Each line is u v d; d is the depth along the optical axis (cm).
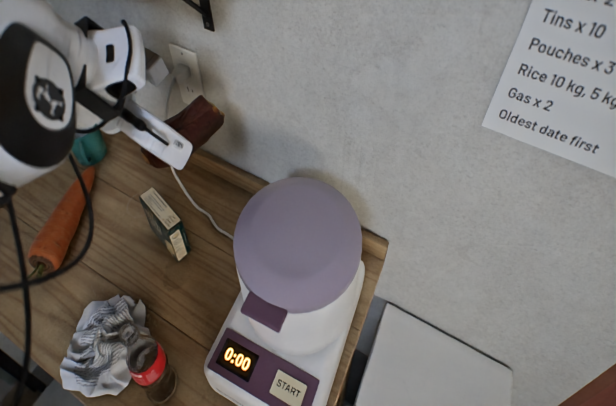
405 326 83.7
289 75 63.6
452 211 63.1
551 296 63.1
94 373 62.9
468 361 79.4
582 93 43.2
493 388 76.3
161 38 74.4
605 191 48.5
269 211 54.7
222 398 61.3
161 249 77.7
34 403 139.4
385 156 63.4
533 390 80.5
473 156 55.1
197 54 71.9
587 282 57.9
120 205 84.4
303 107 66.2
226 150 85.7
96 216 82.5
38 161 32.4
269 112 71.3
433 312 82.2
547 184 51.9
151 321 68.7
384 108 57.9
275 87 66.8
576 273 57.9
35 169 32.6
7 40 31.5
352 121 62.5
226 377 54.7
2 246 77.7
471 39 45.9
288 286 48.3
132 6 73.2
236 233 53.9
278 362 56.0
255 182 83.5
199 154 88.4
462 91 50.2
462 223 63.5
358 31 52.7
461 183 58.9
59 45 37.6
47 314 69.3
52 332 67.3
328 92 61.5
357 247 52.7
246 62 66.7
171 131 47.1
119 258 76.4
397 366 78.6
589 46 40.3
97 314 66.6
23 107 30.5
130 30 43.3
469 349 80.9
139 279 73.7
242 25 62.3
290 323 50.3
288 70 63.0
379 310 92.8
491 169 54.8
